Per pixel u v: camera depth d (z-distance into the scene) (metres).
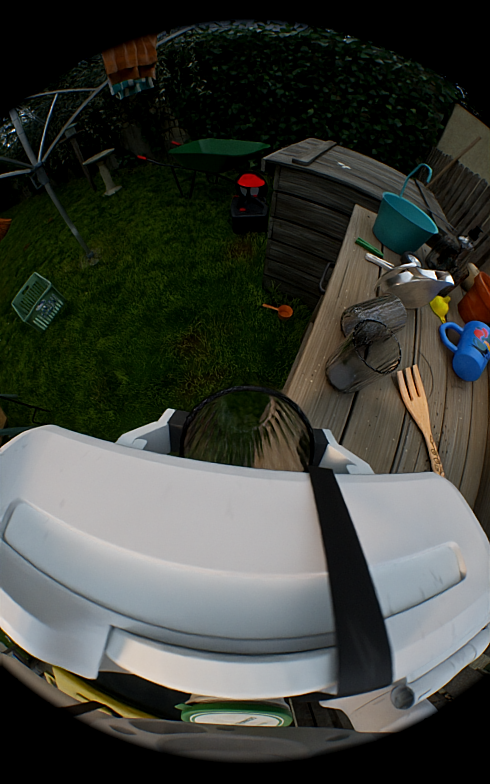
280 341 1.211
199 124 1.306
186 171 1.815
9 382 1.077
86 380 1.113
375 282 0.355
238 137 1.441
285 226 0.802
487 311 0.270
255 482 0.064
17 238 1.686
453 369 0.315
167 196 1.593
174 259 1.368
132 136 1.477
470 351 0.257
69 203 1.816
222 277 1.324
